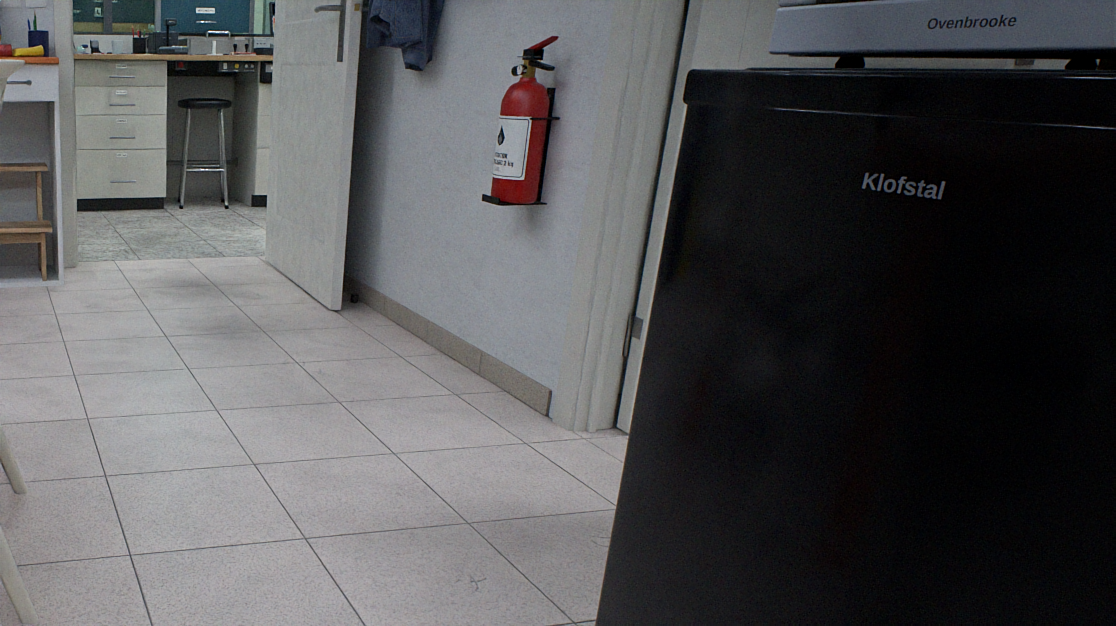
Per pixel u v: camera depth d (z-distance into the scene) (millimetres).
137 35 5652
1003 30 668
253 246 4395
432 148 2803
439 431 2186
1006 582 607
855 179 694
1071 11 626
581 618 1449
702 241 854
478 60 2520
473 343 2624
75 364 2655
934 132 634
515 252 2392
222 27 5721
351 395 2421
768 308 779
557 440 2139
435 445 2105
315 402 2369
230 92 5868
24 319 3117
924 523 656
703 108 849
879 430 685
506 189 2223
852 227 698
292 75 3562
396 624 1430
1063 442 571
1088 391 557
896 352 669
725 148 822
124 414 2279
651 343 933
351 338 2926
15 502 1819
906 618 673
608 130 1997
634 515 968
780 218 763
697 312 864
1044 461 581
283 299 3406
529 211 2321
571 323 2159
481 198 2542
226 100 5409
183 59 5164
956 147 621
